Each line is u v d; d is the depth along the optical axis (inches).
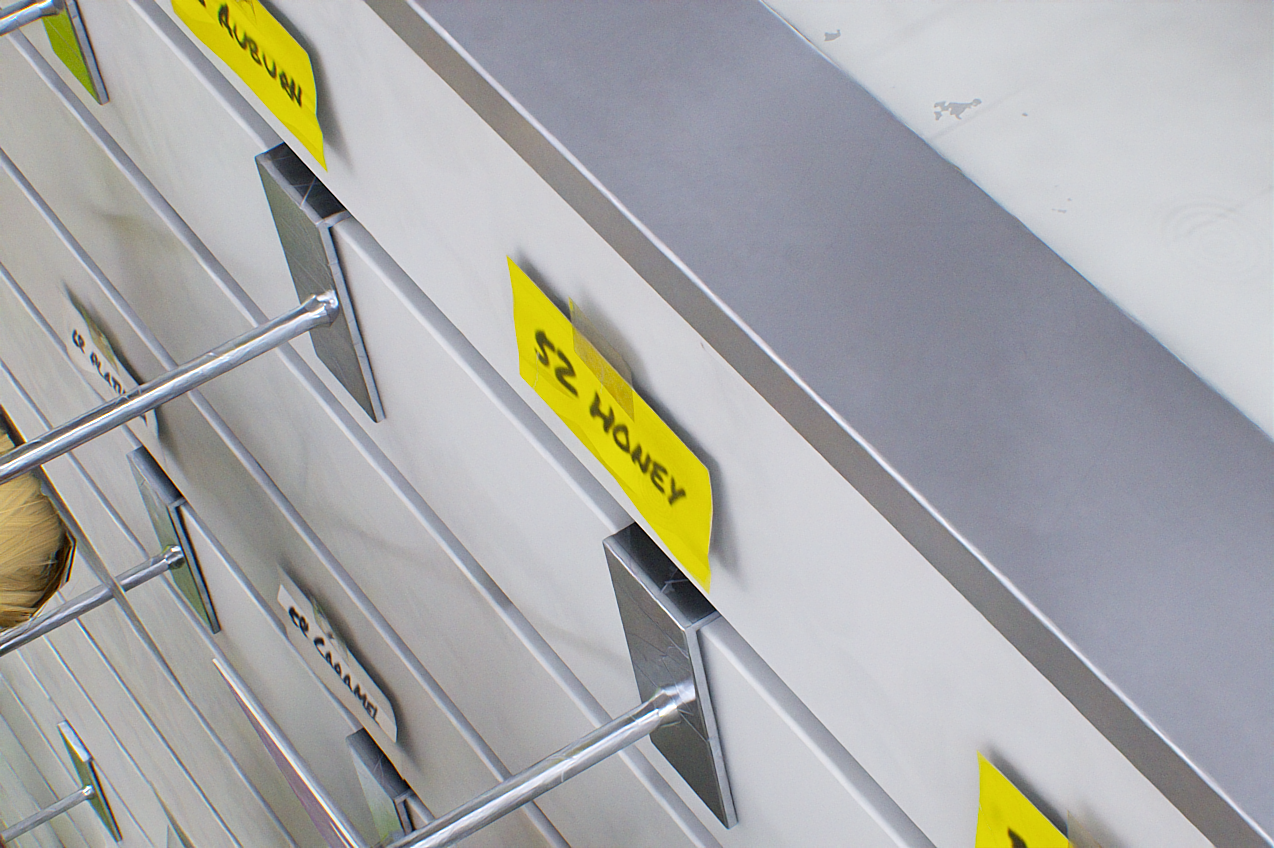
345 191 23.91
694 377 19.27
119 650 44.72
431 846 21.88
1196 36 19.48
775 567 19.63
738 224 18.59
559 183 19.52
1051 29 19.69
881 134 18.95
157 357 32.89
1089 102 19.20
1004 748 17.79
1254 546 16.48
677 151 19.08
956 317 17.86
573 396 21.01
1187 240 18.31
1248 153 18.73
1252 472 16.81
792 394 17.84
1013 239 18.21
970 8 19.93
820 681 19.91
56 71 30.56
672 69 19.59
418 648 28.91
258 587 33.98
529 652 25.63
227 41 24.11
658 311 19.27
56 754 57.60
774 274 18.28
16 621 31.23
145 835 52.19
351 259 24.66
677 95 19.42
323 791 36.64
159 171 28.83
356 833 36.17
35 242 35.65
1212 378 17.57
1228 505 16.68
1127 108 19.12
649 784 24.52
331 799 36.55
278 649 34.65
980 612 16.99
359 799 34.71
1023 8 19.86
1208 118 18.97
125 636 43.63
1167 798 16.04
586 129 19.32
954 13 19.91
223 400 31.07
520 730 27.09
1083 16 19.74
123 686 46.25
